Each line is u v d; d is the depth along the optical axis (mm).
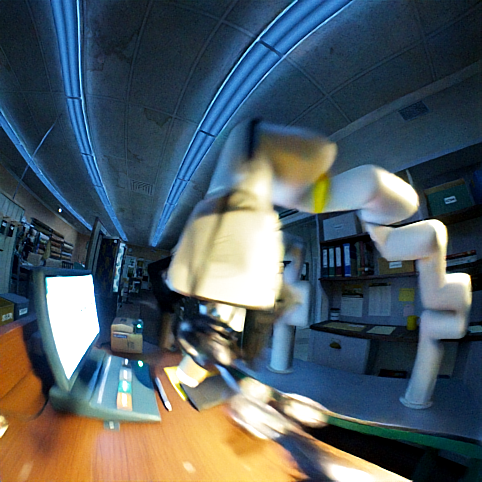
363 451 316
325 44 636
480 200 291
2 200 540
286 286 166
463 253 393
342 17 333
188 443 147
